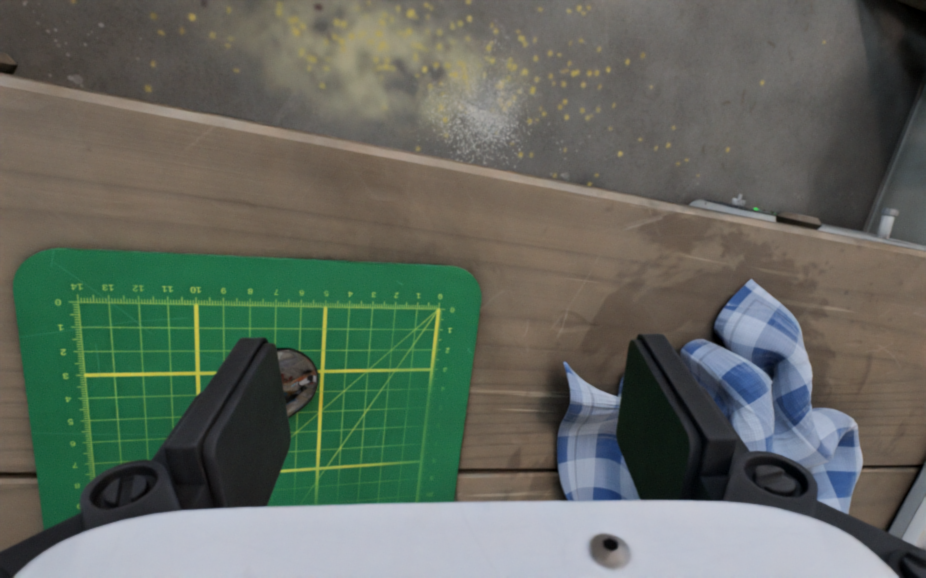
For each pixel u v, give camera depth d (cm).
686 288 29.8
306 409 25.2
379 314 24.7
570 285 27.6
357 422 26.2
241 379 11.3
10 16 85.4
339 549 6.0
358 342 24.9
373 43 101.5
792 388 28.9
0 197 19.5
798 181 140.6
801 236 31.0
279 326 23.6
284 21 96.3
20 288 20.3
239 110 98.7
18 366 21.4
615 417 29.7
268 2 94.7
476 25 105.8
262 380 11.9
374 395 26.0
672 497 10.5
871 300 34.3
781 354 28.9
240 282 22.5
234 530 6.2
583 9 110.7
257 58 96.9
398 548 6.0
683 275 29.4
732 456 9.6
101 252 20.7
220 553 5.9
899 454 40.5
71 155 19.7
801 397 28.9
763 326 29.5
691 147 128.2
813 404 35.9
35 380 21.5
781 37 125.8
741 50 123.9
